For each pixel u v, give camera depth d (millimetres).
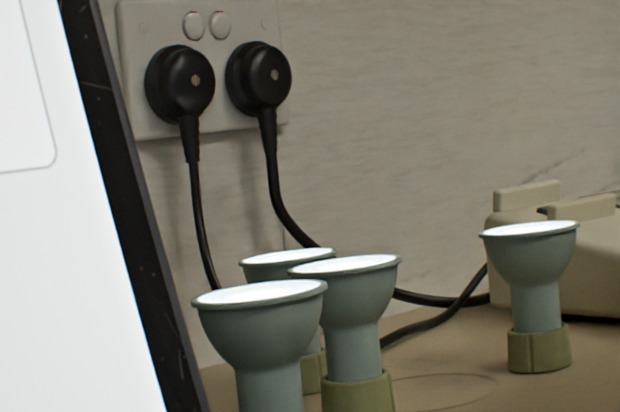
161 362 217
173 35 605
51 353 201
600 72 900
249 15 642
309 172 681
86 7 234
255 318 358
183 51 584
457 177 773
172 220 612
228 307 357
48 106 219
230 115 630
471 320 657
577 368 492
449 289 763
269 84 619
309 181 680
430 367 540
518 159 820
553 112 852
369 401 442
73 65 227
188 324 617
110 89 231
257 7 646
